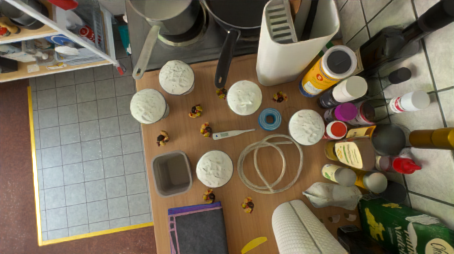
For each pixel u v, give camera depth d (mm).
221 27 481
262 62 357
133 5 396
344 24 467
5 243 1288
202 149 456
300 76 472
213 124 461
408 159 326
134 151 1343
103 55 1175
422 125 311
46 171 1331
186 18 416
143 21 482
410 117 330
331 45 415
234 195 446
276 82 443
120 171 1331
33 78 1391
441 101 275
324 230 296
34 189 1320
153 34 406
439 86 274
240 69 473
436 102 283
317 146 456
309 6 298
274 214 427
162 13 457
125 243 1288
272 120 462
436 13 221
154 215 442
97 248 1285
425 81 293
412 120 327
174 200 445
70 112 1369
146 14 457
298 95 467
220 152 390
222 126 461
